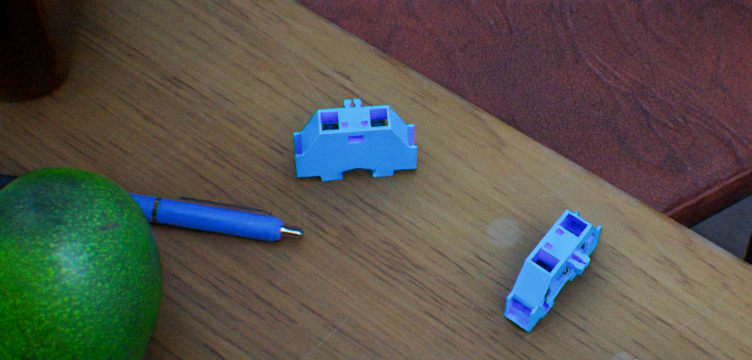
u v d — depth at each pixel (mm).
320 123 488
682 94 892
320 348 472
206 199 505
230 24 556
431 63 887
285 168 516
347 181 514
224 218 489
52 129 518
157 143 518
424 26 902
